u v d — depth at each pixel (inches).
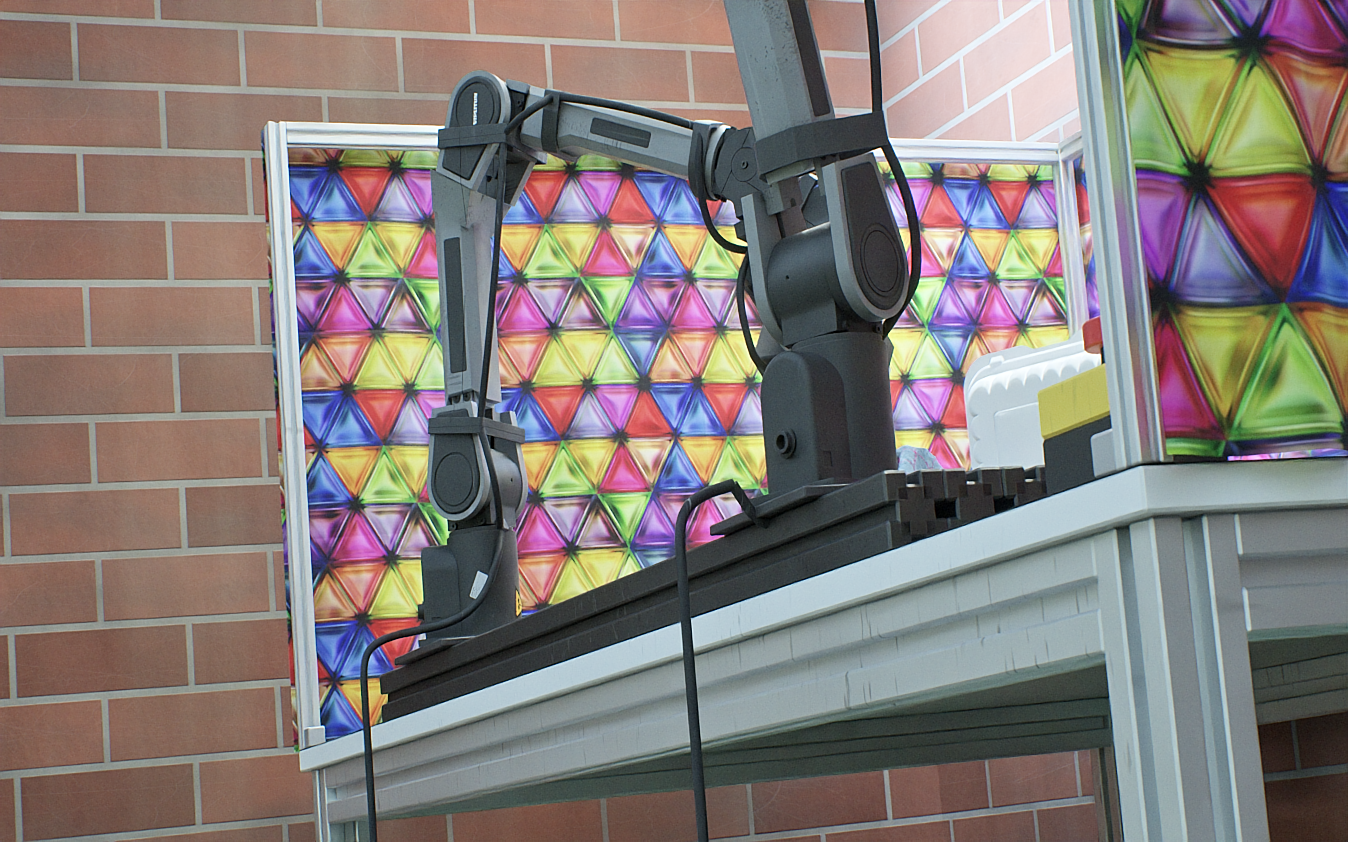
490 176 85.94
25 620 115.13
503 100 83.13
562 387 104.21
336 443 99.60
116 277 119.62
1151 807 43.31
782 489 57.11
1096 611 44.49
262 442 121.42
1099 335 47.01
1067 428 47.10
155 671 117.34
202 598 118.88
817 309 58.25
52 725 114.88
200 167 122.34
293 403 98.14
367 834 94.81
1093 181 43.65
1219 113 43.86
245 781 118.34
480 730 76.96
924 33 134.75
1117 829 109.60
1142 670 43.70
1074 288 114.93
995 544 46.99
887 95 138.77
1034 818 125.61
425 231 102.97
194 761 117.44
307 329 99.99
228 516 120.08
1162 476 42.61
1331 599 44.23
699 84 135.33
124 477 118.21
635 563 104.18
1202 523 43.36
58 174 119.22
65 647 115.71
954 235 113.97
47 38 120.07
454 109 83.91
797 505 56.02
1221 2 44.20
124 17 121.91
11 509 115.68
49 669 115.23
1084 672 88.79
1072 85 121.20
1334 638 85.31
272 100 124.53
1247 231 43.61
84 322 118.59
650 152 81.07
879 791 133.02
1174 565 42.89
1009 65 126.63
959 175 114.67
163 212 121.16
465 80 83.91
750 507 57.19
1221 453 42.67
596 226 106.04
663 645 62.21
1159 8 43.57
